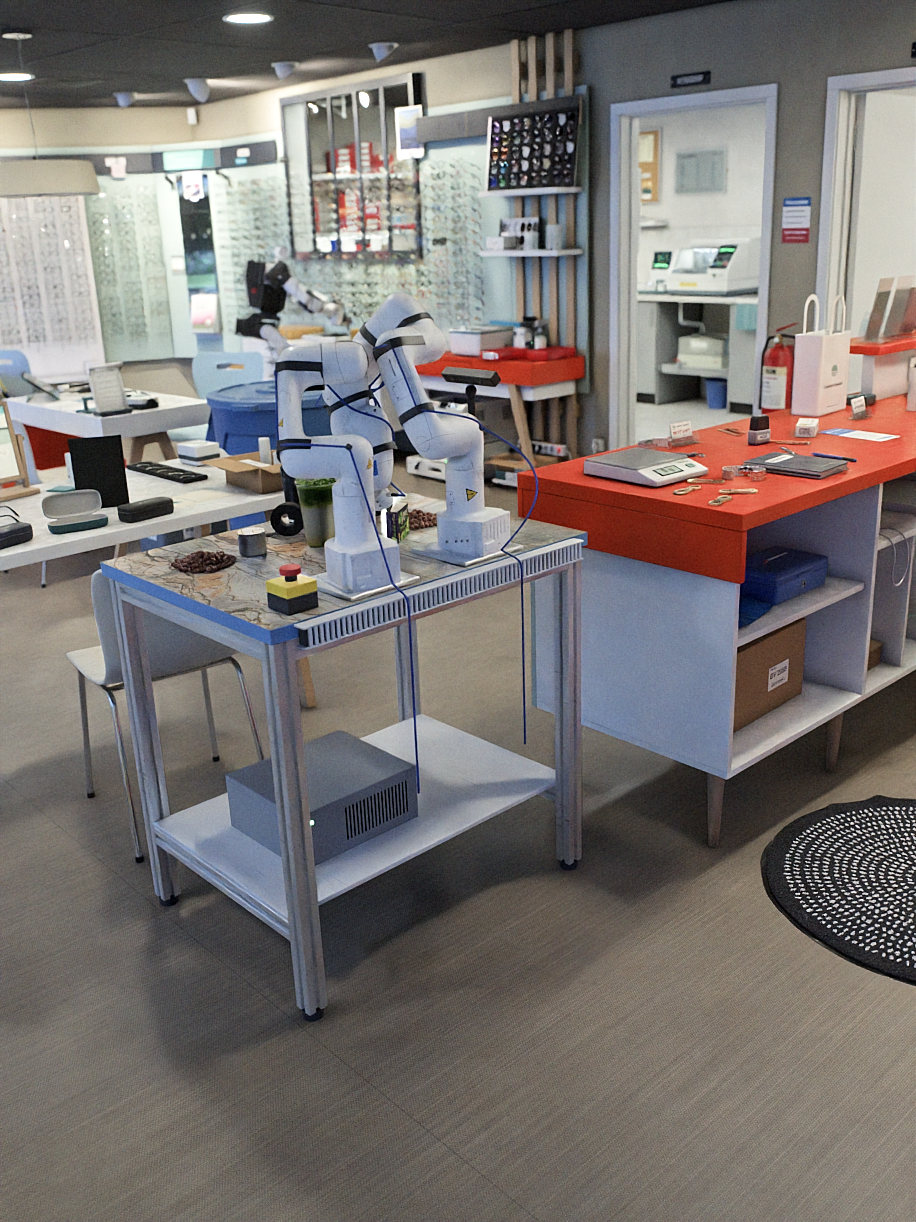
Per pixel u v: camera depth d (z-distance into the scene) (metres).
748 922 2.549
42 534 3.118
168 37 5.779
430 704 3.778
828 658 3.133
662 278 9.547
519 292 6.763
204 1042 2.236
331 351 2.166
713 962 2.417
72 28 5.400
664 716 2.790
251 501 3.407
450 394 7.541
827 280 5.354
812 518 3.061
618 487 2.732
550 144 6.209
